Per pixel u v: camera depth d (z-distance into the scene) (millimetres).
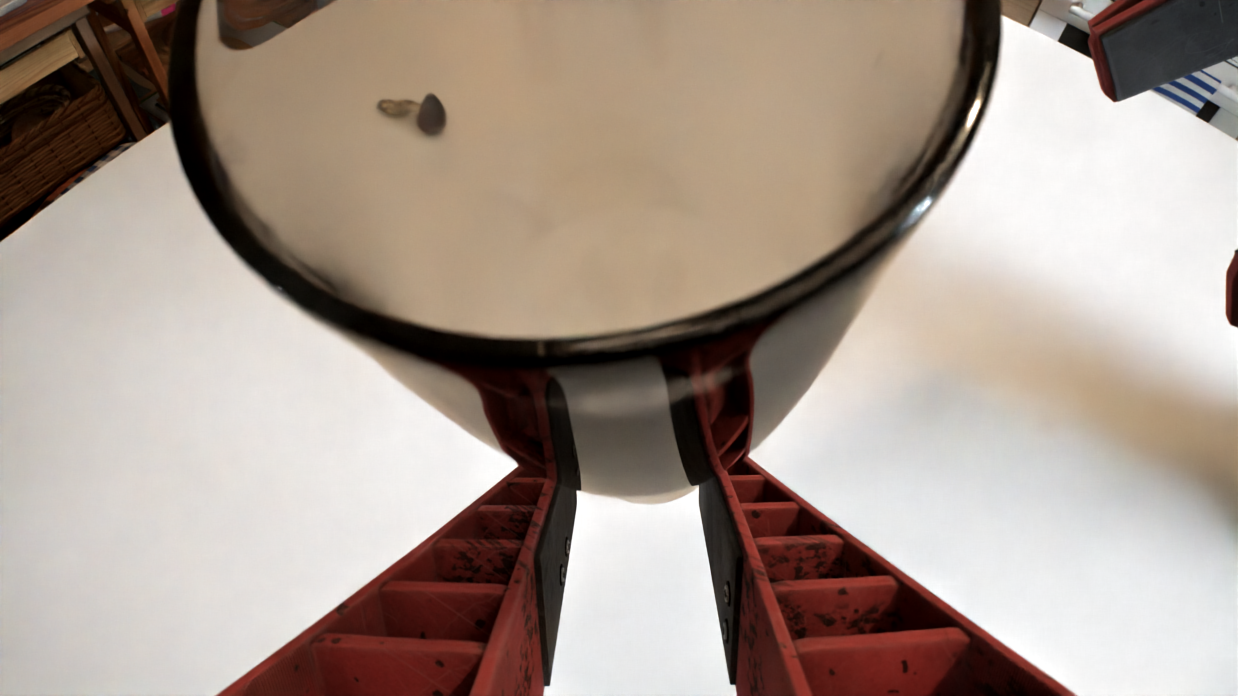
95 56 995
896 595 79
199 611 355
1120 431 466
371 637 70
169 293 487
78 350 451
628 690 352
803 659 67
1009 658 61
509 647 72
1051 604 387
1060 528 418
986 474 440
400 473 417
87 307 474
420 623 82
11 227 1154
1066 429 464
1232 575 398
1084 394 484
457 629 82
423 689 69
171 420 425
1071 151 674
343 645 68
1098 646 370
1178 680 356
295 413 436
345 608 75
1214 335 532
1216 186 674
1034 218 600
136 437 415
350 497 405
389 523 398
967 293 536
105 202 542
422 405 446
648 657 363
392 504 405
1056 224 598
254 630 353
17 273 490
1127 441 461
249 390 443
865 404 468
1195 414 479
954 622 69
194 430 422
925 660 67
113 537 374
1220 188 673
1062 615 383
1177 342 523
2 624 332
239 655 344
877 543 408
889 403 469
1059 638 374
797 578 93
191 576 367
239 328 472
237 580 369
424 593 80
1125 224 610
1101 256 578
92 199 544
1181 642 370
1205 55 95
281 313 483
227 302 485
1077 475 442
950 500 428
